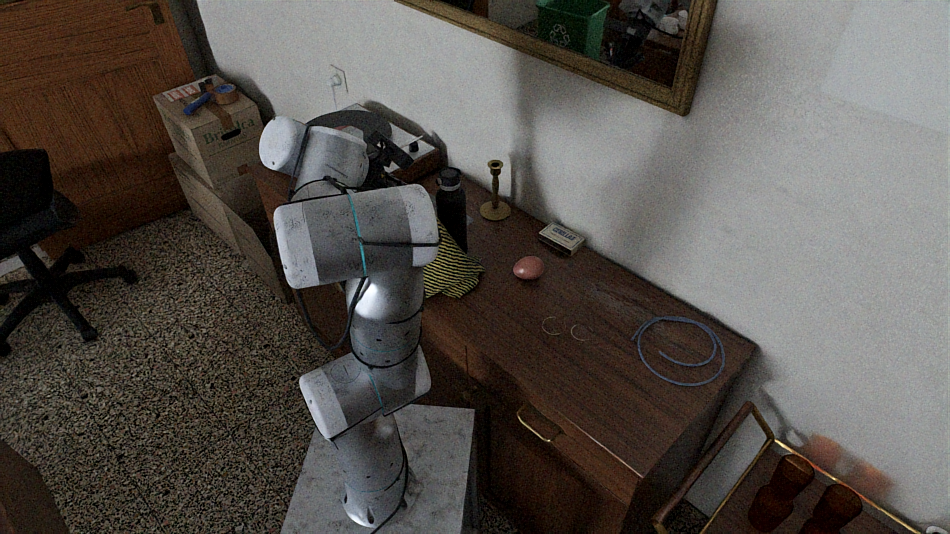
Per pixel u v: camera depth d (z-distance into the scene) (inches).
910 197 39.13
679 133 49.20
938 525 50.51
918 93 35.89
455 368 61.86
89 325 102.37
